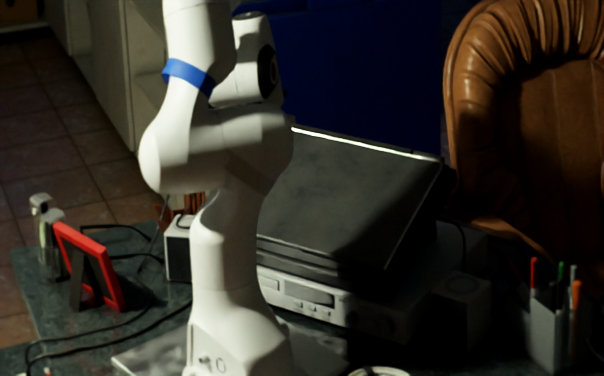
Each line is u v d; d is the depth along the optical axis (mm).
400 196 2291
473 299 2184
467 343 2199
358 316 2259
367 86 3565
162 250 2602
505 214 3037
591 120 3152
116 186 4865
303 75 3480
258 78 2490
